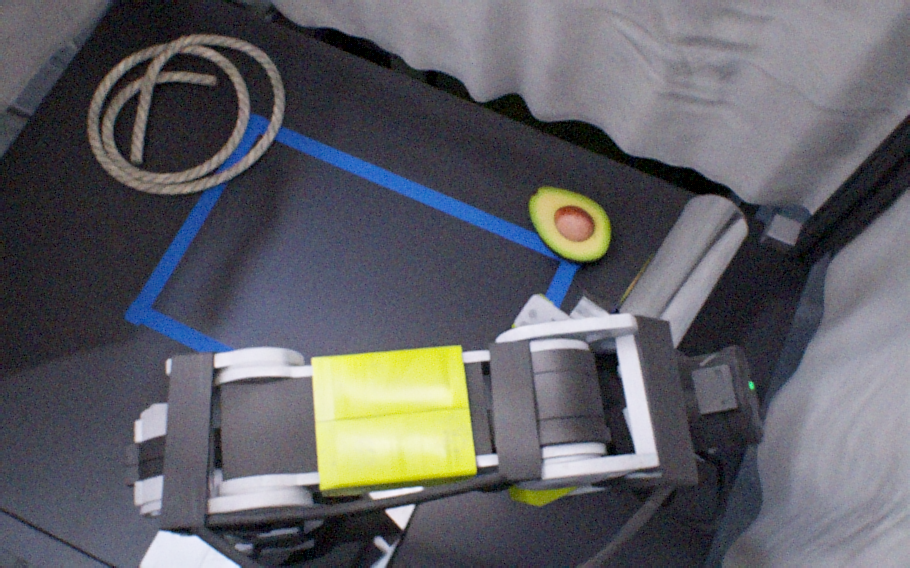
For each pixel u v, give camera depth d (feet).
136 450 1.526
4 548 2.602
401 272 2.887
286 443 1.343
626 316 1.433
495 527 2.616
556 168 3.016
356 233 2.933
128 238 2.924
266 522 1.269
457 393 1.388
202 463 1.290
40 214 2.953
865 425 1.972
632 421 1.440
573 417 1.366
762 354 2.797
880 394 1.935
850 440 2.046
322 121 3.075
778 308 2.849
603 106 2.936
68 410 2.731
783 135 2.570
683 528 2.617
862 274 2.582
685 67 2.503
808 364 2.690
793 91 2.406
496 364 1.394
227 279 2.877
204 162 3.020
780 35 2.272
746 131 2.670
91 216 2.951
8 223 2.941
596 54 2.689
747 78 2.481
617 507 2.637
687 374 1.549
